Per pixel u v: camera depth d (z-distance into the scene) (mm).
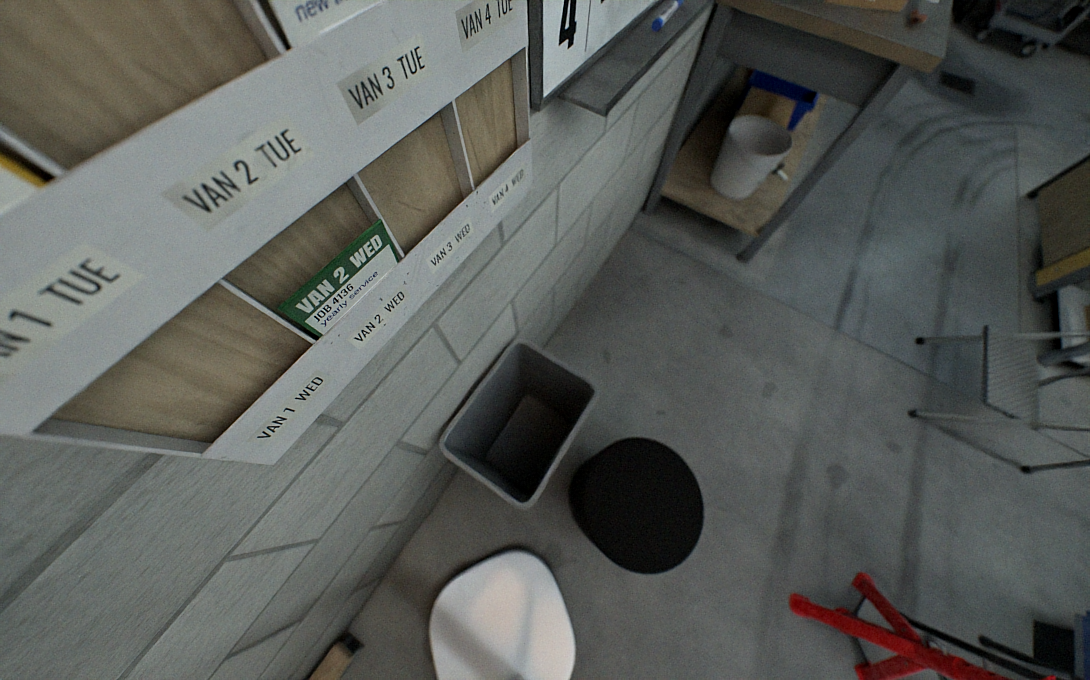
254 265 262
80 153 163
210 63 186
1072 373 1257
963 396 1396
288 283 294
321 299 295
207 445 296
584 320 1481
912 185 1951
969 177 2007
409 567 1073
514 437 1253
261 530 443
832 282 1623
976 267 1702
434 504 1159
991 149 2139
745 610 1057
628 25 583
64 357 176
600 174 913
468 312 653
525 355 994
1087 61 2750
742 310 1535
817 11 903
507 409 1186
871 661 1011
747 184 1487
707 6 658
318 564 633
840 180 1941
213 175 194
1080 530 1187
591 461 837
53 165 145
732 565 1109
